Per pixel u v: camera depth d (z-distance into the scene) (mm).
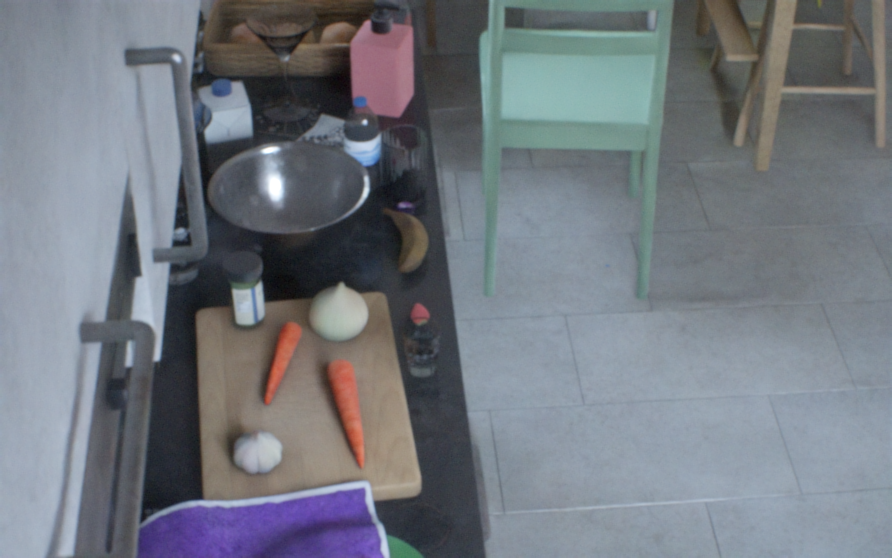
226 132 2226
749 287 3527
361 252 2116
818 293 3514
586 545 2919
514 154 3936
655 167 3287
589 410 3205
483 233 3674
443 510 1749
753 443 3134
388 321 1969
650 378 3283
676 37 4426
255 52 2439
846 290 3524
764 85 3732
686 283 3535
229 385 1873
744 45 3869
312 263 2096
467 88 4185
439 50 4346
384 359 1913
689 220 3725
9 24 613
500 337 3382
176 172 1223
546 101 3280
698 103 4143
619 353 3344
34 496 629
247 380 1881
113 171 890
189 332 1983
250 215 2135
